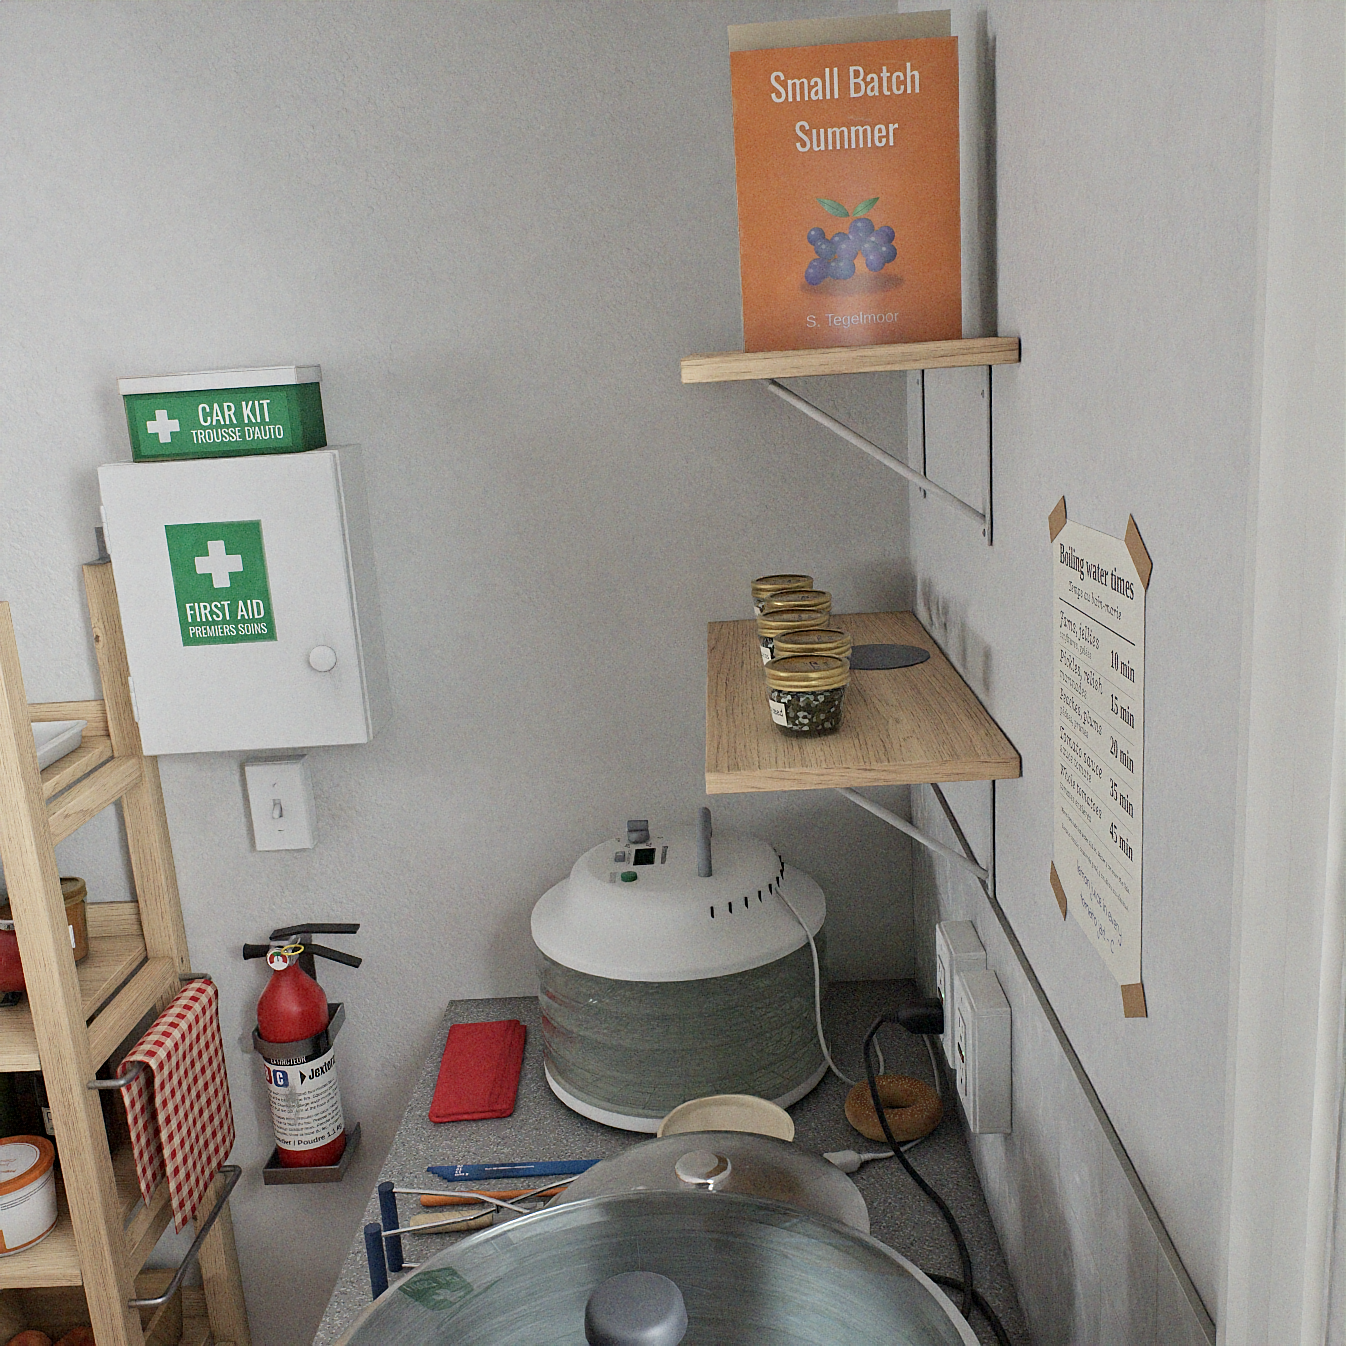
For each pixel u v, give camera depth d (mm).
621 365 1582
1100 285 778
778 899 1473
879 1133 1387
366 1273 1253
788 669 1145
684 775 1701
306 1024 1695
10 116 1530
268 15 1499
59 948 1435
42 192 1549
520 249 1554
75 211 1553
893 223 1036
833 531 1624
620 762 1699
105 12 1502
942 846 1200
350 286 1567
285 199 1546
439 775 1708
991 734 1118
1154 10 661
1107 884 831
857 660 1393
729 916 1424
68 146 1536
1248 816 548
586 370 1585
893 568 1633
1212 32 589
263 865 1741
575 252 1553
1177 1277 713
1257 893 551
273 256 1561
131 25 1505
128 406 1495
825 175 1029
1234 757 610
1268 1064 557
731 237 1546
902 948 1751
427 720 1691
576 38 1499
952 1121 1435
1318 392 476
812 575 1637
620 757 1697
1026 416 982
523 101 1515
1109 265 759
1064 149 839
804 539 1627
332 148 1531
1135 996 783
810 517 1620
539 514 1626
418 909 1752
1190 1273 714
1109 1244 846
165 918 1716
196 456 1507
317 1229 1869
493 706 1685
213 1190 1809
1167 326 668
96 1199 1494
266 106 1522
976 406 1167
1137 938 774
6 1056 1455
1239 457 585
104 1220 1501
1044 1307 1054
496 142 1526
